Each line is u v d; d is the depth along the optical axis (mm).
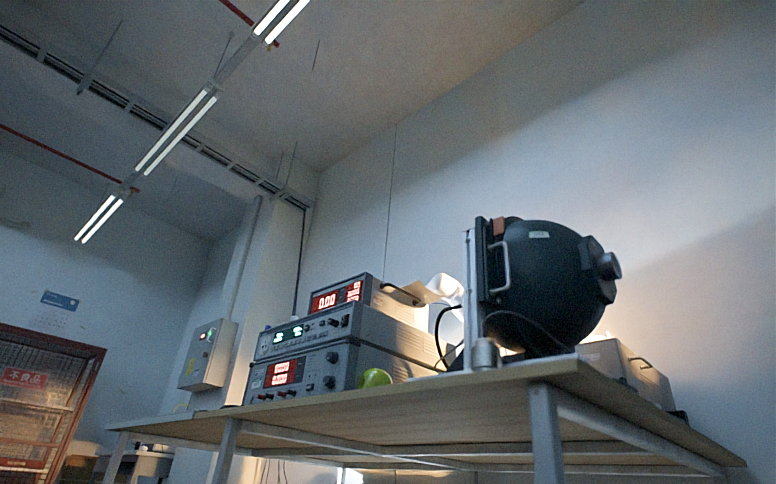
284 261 3547
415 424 1012
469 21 2752
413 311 1345
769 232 1488
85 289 4354
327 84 3253
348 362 980
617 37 2309
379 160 3504
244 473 2804
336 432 1246
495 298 815
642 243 1772
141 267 4808
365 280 1220
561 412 625
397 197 3115
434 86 3200
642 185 1874
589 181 2065
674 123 1888
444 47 2921
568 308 827
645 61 2124
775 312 1389
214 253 5346
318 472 2527
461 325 2242
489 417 866
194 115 2759
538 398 589
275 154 3972
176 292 5008
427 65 3051
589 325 862
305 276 3564
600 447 1011
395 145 3427
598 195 2001
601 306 866
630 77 2146
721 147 1711
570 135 2258
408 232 2862
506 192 2405
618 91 2162
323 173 4128
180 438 1778
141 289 4740
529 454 1121
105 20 2926
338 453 1590
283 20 2125
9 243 4019
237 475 2768
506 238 902
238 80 3279
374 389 776
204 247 5429
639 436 810
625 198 1903
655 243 1736
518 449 1141
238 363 2997
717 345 1459
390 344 1104
